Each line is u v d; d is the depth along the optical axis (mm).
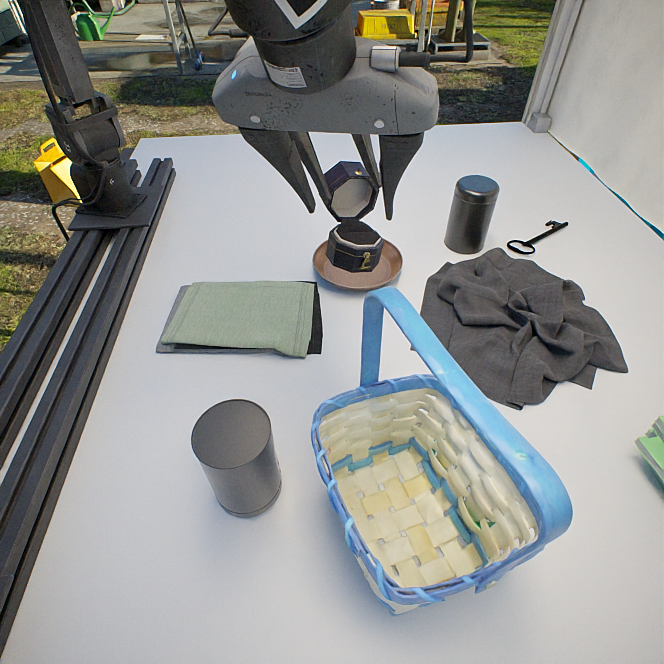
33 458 455
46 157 2511
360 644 368
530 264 714
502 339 599
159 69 4484
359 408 427
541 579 400
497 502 376
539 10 6327
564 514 223
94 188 730
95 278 716
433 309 653
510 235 790
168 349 594
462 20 5539
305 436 507
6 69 4544
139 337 621
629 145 844
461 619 379
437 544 419
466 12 185
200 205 877
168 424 520
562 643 367
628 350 594
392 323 636
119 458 490
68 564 414
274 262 741
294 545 423
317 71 203
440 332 620
